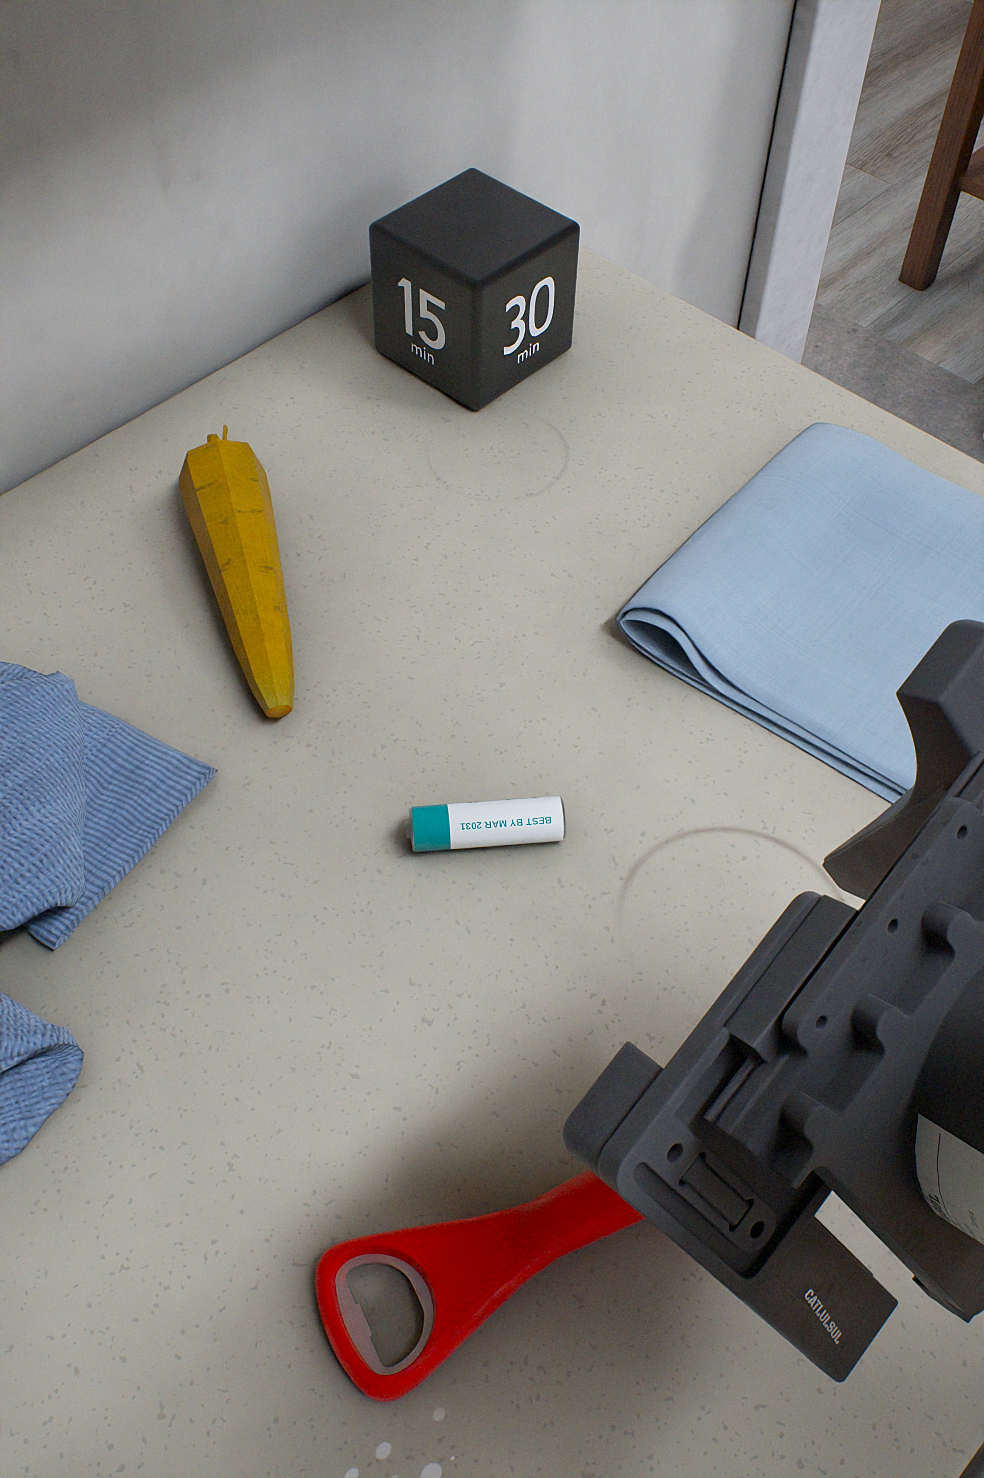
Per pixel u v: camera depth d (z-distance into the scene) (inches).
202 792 19.28
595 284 26.40
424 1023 17.26
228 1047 17.02
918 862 9.54
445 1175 16.12
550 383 24.64
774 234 35.52
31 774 17.67
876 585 21.52
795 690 20.20
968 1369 14.95
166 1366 14.84
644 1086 9.70
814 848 18.89
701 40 29.93
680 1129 9.60
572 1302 15.30
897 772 19.35
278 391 24.39
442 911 18.21
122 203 21.54
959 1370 14.94
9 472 22.81
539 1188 16.05
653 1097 9.55
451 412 24.13
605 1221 15.25
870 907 9.53
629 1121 9.54
